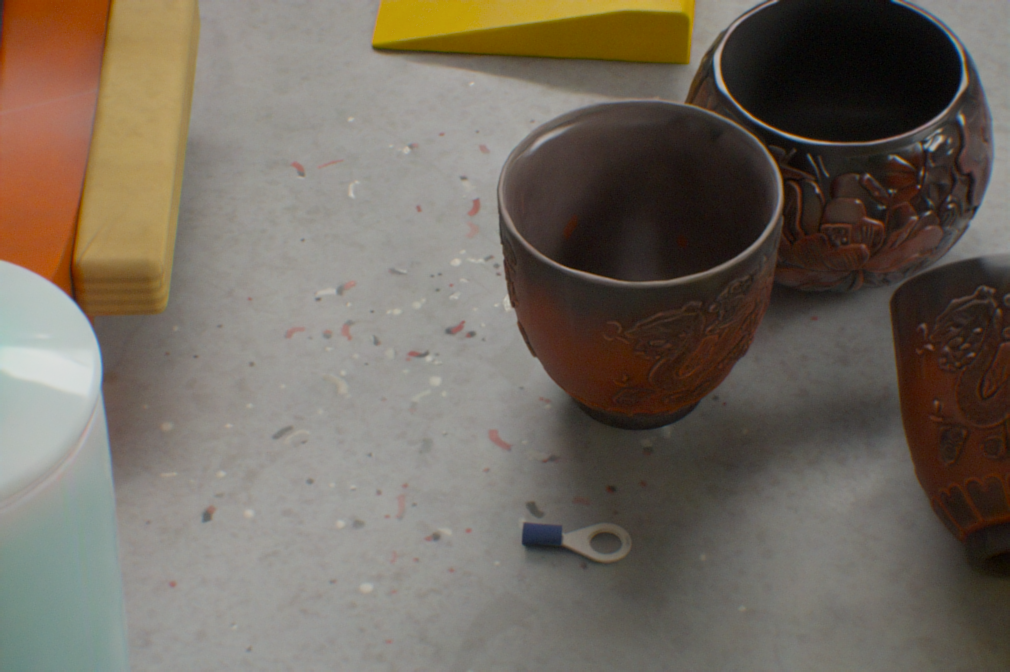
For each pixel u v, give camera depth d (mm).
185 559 772
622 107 795
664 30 910
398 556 772
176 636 753
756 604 758
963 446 731
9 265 665
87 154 837
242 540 777
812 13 852
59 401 632
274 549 774
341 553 773
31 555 634
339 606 760
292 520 782
